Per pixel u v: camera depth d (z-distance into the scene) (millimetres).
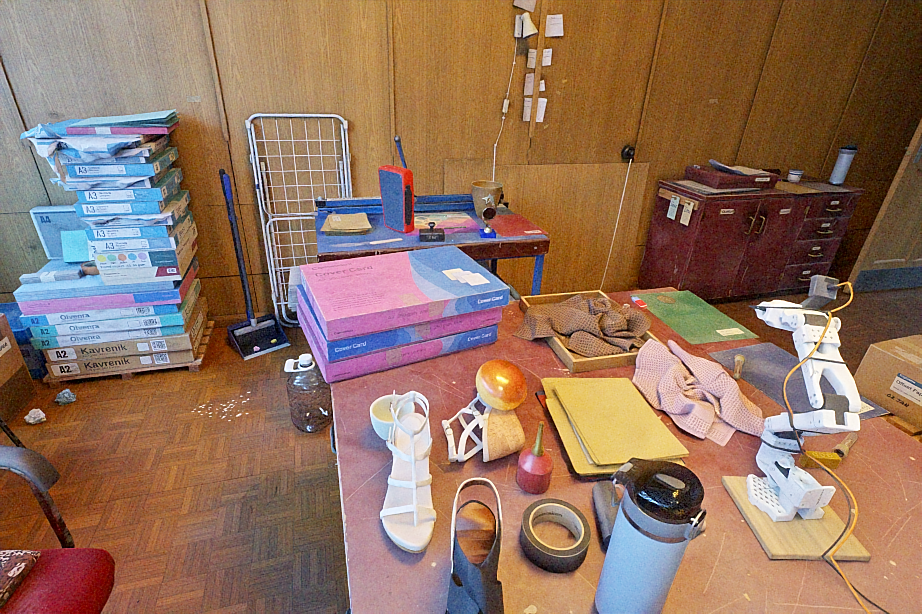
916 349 2065
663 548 521
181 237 2187
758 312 872
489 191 2181
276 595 1406
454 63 2477
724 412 985
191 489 1734
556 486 838
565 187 2970
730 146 3193
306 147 2461
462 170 2740
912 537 771
